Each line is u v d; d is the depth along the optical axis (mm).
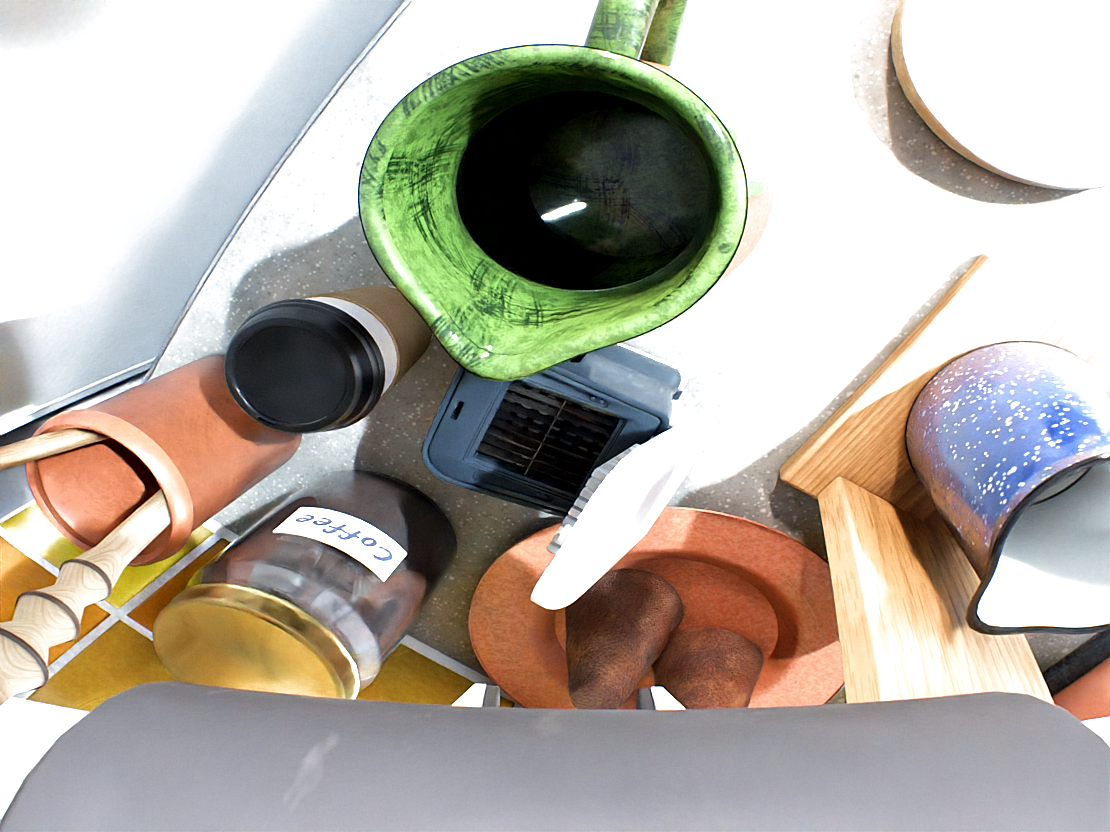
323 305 311
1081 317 328
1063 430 251
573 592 277
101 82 269
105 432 320
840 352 375
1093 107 275
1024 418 270
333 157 380
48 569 388
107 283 410
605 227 364
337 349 305
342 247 399
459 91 206
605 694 361
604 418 339
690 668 417
